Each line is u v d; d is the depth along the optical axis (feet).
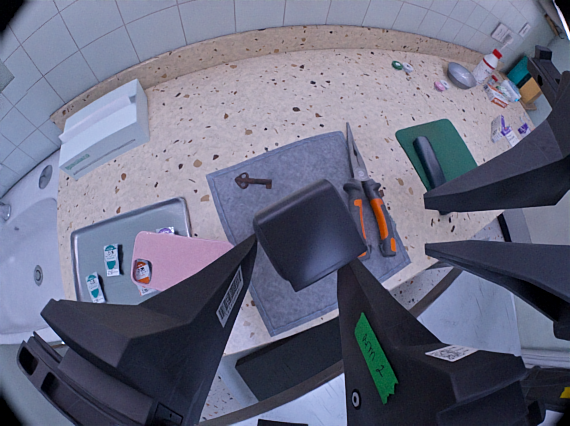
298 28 1.245
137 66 1.040
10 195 1.016
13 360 0.752
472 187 0.184
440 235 1.157
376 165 1.231
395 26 1.364
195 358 0.171
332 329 2.874
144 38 0.896
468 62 1.891
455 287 1.152
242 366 2.618
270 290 0.992
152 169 1.099
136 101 0.995
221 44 1.186
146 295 0.914
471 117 1.525
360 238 0.240
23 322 1.036
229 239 1.036
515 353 1.028
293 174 1.154
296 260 0.234
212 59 1.279
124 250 0.956
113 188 1.047
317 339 2.819
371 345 0.185
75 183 1.024
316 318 0.983
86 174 1.048
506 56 1.739
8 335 0.656
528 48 1.460
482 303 1.136
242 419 0.866
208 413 2.937
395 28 1.388
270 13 1.086
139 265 0.922
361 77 1.441
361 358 0.202
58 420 0.868
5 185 0.943
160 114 1.201
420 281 4.002
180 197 1.016
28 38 0.317
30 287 1.214
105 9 0.560
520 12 0.817
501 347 1.045
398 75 1.517
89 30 0.610
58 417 0.908
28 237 1.275
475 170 0.185
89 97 1.007
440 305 1.114
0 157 0.714
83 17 0.507
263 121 1.238
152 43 0.961
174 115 1.205
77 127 0.872
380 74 1.484
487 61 1.398
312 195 0.242
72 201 0.992
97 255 0.926
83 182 1.033
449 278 1.259
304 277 0.233
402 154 1.277
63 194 0.993
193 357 0.167
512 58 1.796
